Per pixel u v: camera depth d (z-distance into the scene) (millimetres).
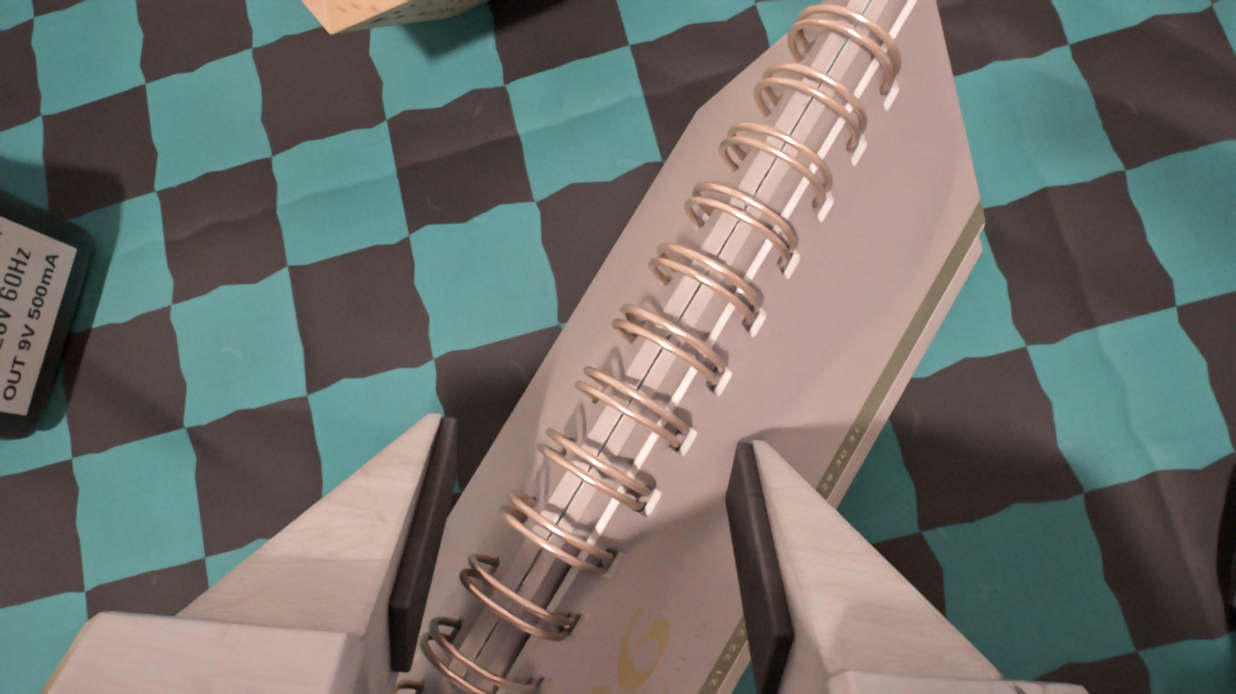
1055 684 74
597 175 183
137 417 188
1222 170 163
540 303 179
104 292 196
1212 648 147
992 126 171
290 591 80
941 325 166
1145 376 158
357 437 179
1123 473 155
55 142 206
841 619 83
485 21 194
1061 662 151
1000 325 164
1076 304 162
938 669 78
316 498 178
